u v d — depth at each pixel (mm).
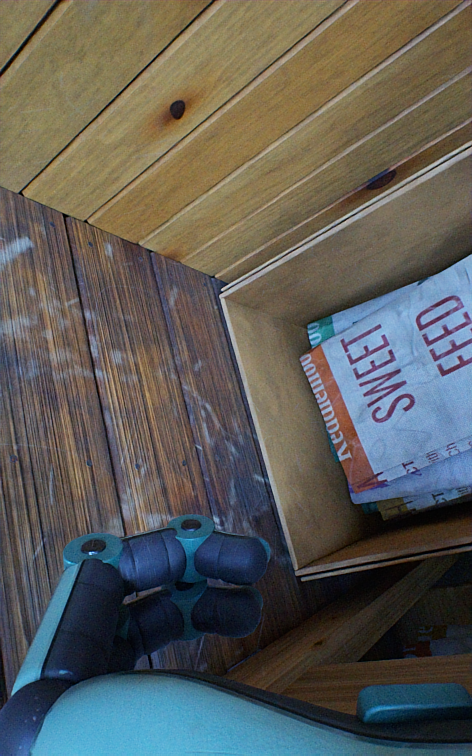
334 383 842
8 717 74
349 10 432
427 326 765
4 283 481
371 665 455
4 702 359
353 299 922
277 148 572
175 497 565
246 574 118
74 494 459
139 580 116
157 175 564
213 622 120
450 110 586
